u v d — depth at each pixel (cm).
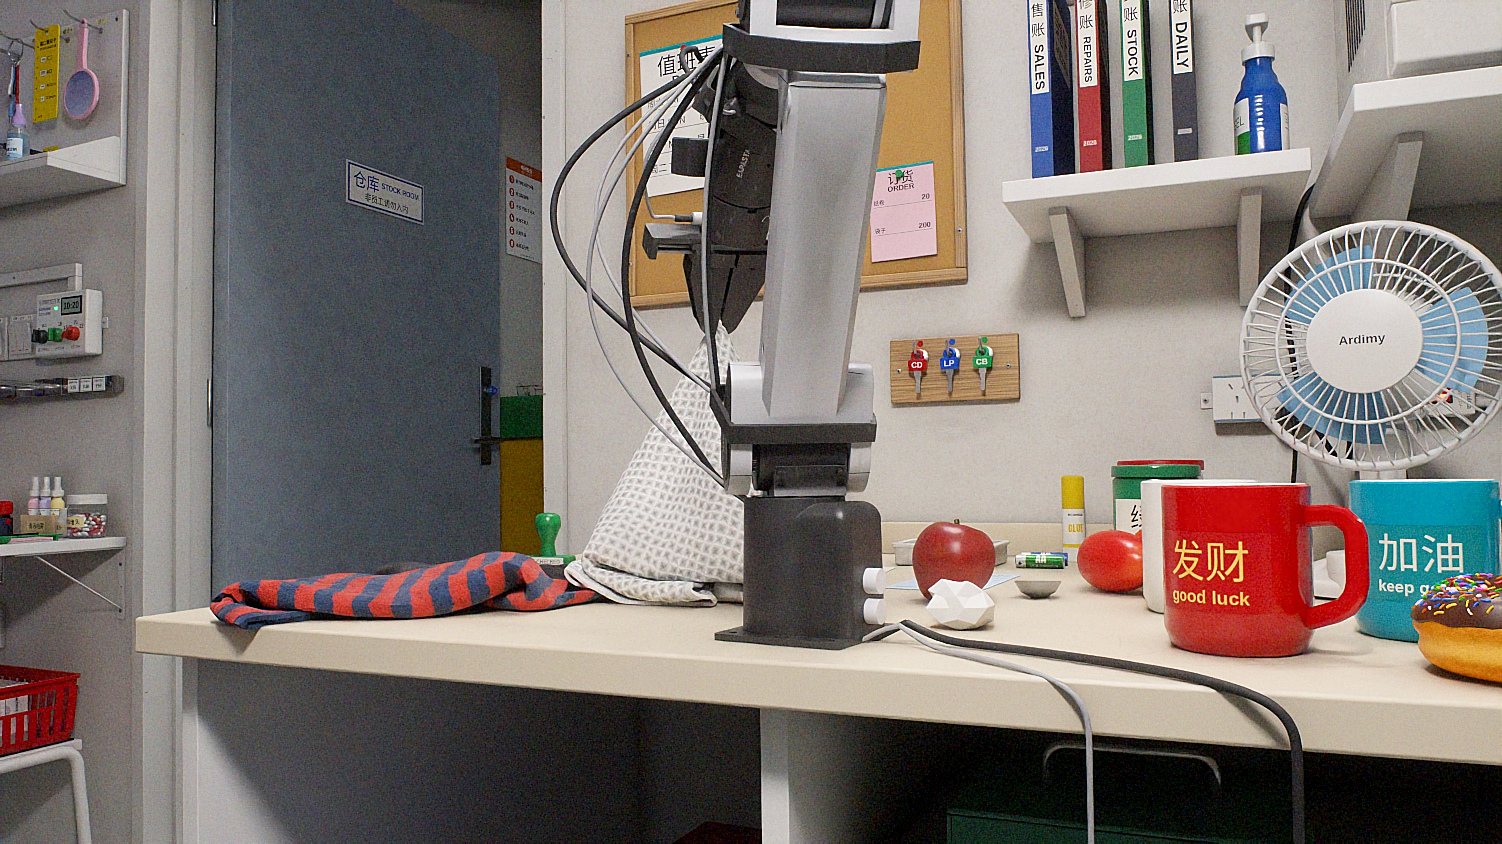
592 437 152.6
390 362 240.6
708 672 61.7
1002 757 74.2
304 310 217.7
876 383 136.0
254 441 205.2
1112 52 125.5
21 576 203.4
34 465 202.8
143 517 188.2
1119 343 124.3
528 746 123.8
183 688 84.0
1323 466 115.4
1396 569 62.6
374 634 72.0
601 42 154.0
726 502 86.5
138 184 191.4
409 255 247.3
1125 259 124.3
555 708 129.1
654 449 92.9
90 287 197.7
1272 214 114.3
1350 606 57.1
